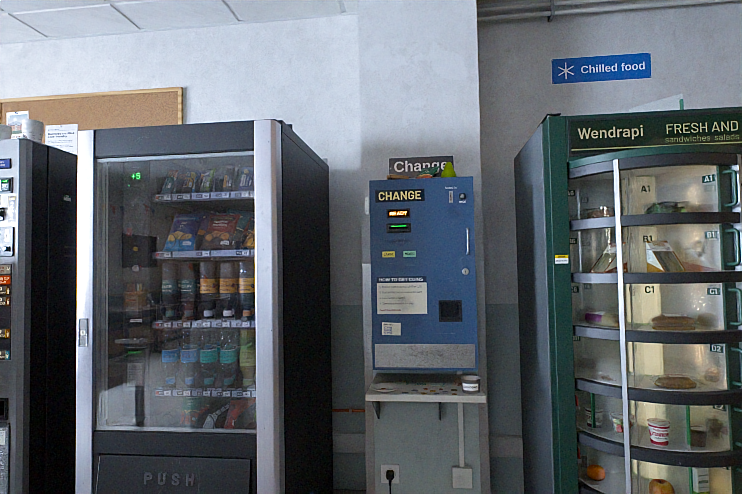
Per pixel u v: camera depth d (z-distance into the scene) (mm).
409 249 1858
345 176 2554
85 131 1693
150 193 1872
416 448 2081
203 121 2665
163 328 1845
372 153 2155
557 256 1673
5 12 2511
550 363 1743
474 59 2115
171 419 1939
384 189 1879
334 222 2552
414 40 2151
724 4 2353
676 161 1470
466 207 1837
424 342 1837
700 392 1455
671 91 2368
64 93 2777
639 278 1498
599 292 2114
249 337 1810
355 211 2540
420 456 2078
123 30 2708
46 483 1923
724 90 2338
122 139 1679
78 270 1675
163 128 1662
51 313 1968
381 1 2176
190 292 1846
